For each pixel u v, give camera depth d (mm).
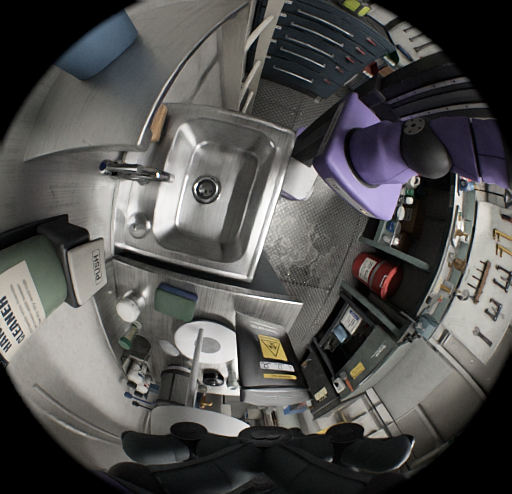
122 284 303
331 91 692
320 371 1347
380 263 1127
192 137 327
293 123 979
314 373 1417
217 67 359
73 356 119
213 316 358
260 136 307
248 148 390
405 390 598
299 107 930
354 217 1294
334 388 1070
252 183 435
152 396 547
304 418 1649
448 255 473
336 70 457
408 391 560
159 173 212
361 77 606
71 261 88
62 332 108
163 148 268
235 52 147
